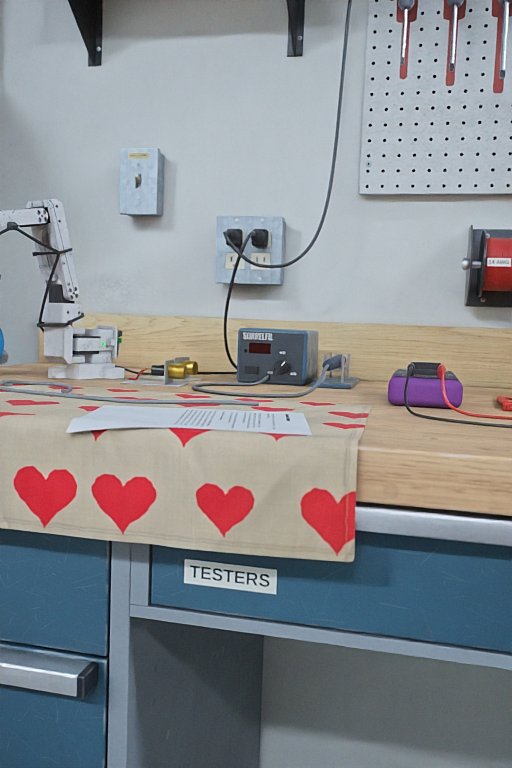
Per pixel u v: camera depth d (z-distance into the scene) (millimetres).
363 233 1228
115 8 1299
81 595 663
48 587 671
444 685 1257
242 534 574
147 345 1315
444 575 584
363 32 1202
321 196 1240
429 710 1267
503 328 1170
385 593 597
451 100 1159
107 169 1327
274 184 1257
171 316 1300
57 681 644
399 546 591
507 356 1171
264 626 624
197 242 1298
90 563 658
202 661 904
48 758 685
